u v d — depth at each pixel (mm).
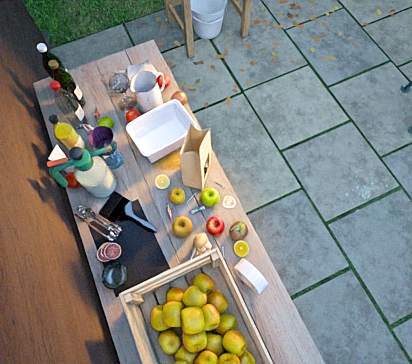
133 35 2697
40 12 2828
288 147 2262
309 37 2641
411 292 1878
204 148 1122
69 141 1236
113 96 1485
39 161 1231
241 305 968
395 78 2462
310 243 2000
